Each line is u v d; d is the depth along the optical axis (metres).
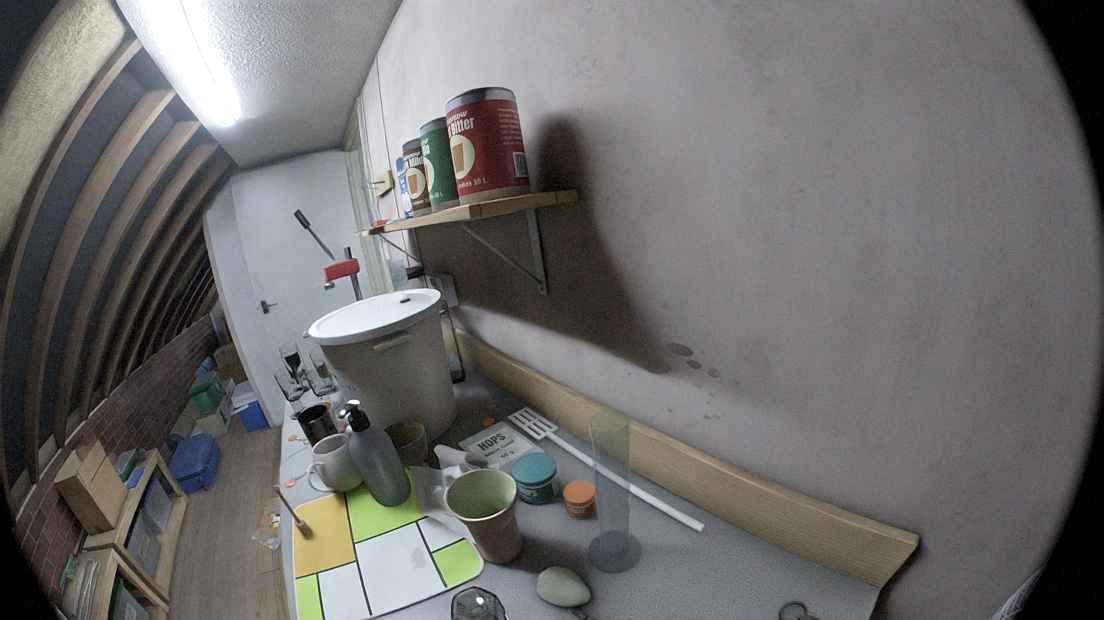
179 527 1.037
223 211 1.852
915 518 0.160
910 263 0.168
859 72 0.152
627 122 0.366
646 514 0.425
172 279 1.862
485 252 0.754
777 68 0.210
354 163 2.336
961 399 0.131
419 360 0.625
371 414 0.609
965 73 0.067
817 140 0.209
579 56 0.382
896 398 0.193
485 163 0.421
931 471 0.153
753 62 0.225
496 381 0.871
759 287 0.300
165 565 0.701
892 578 0.166
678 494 0.440
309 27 0.721
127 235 0.890
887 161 0.163
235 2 0.427
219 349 3.053
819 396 0.264
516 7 0.432
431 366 0.653
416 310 0.610
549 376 0.685
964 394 0.129
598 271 0.487
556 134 0.467
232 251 1.949
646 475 0.490
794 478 0.298
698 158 0.312
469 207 0.380
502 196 0.436
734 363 0.345
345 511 0.475
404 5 0.765
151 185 0.826
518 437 0.624
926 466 0.159
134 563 0.473
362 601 0.309
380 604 0.308
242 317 2.060
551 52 0.416
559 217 0.520
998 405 0.092
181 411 2.201
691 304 0.375
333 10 0.687
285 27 0.660
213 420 2.070
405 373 0.606
